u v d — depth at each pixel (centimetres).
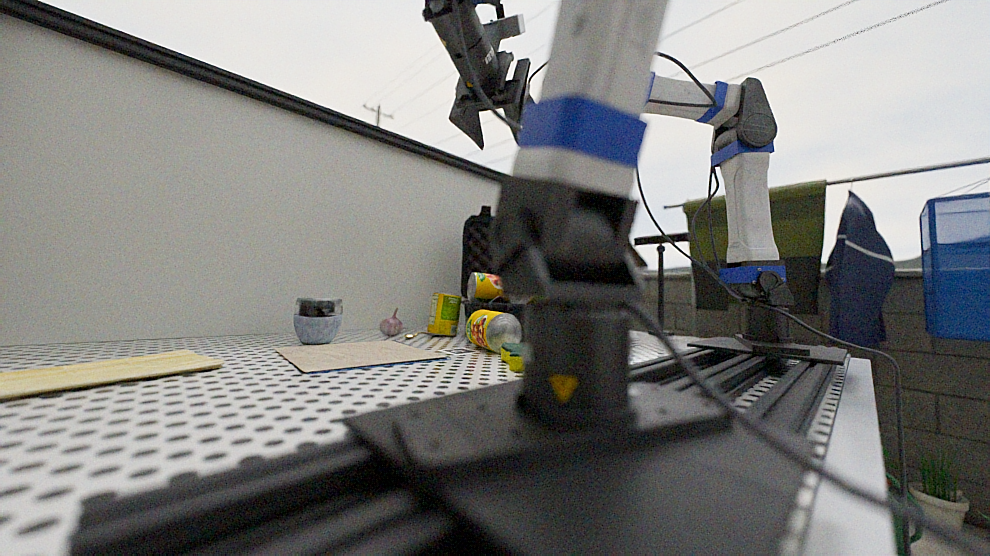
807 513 19.3
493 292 87.7
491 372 49.8
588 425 17.3
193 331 71.4
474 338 69.6
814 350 58.5
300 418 30.0
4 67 56.5
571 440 16.4
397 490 18.5
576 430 17.3
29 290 57.5
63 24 59.0
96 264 62.6
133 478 20.0
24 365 44.3
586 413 17.4
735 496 13.9
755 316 61.0
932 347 174.6
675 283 264.9
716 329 242.9
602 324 18.1
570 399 17.9
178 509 12.8
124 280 64.9
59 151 60.2
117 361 44.0
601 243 21.1
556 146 18.9
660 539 11.2
